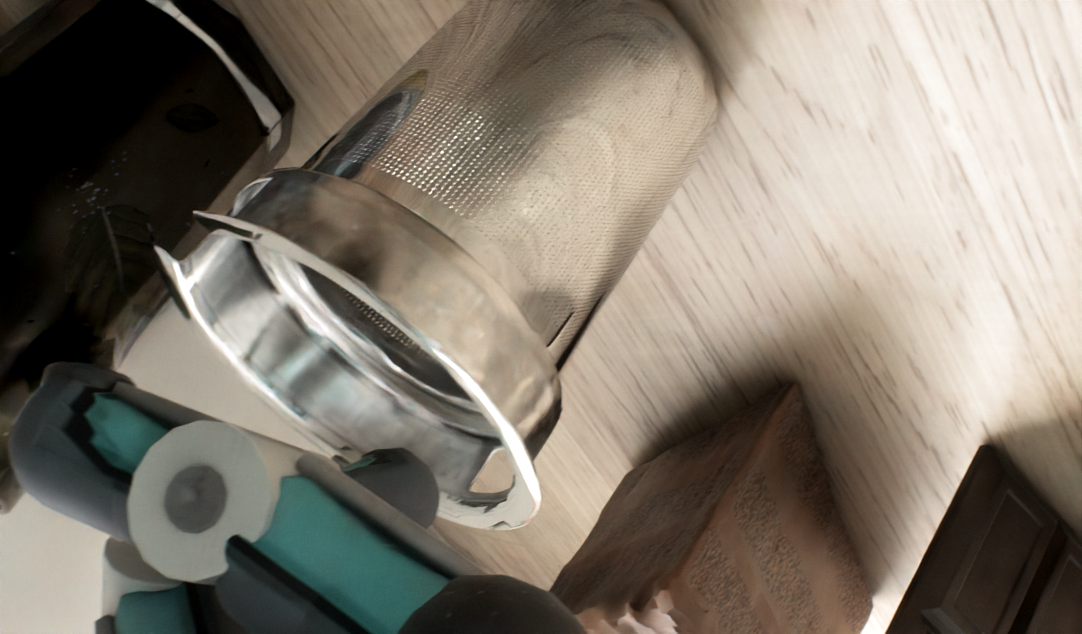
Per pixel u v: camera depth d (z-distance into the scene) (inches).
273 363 10.03
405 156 8.43
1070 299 9.53
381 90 9.21
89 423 3.75
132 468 3.67
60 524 17.67
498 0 9.38
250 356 9.91
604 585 13.01
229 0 12.87
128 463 3.69
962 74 8.50
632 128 9.08
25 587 17.40
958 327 10.47
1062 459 11.04
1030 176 8.84
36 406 3.79
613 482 16.60
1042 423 10.81
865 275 10.63
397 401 10.29
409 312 7.72
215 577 3.47
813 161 9.93
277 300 10.01
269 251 9.73
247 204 8.26
